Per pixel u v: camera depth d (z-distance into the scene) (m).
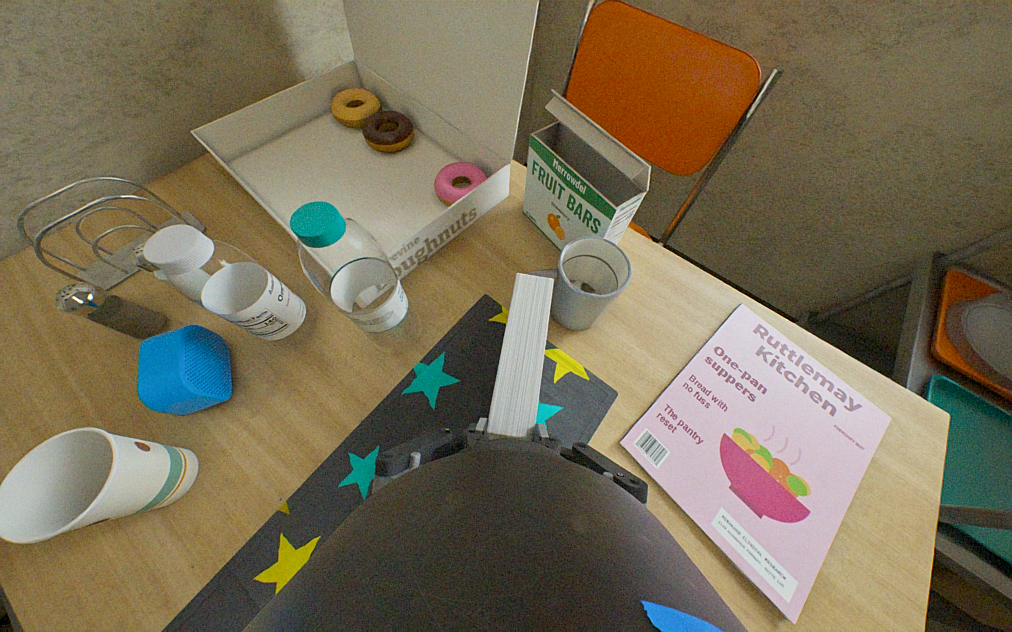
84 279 0.409
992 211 0.695
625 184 0.359
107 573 0.286
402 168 0.524
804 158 0.833
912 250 0.826
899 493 0.343
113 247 0.437
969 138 0.646
